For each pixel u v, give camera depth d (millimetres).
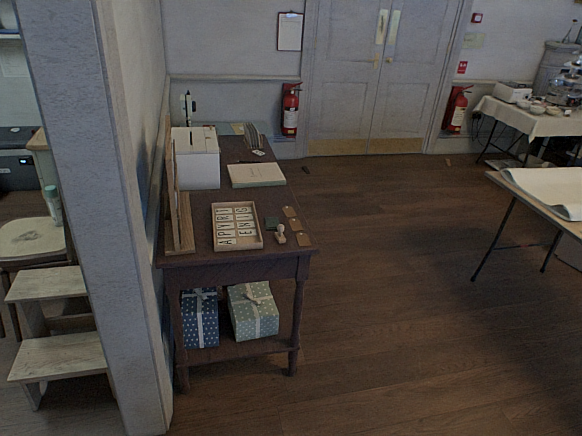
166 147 1316
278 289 2150
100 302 1233
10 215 2937
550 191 2171
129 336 1333
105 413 1716
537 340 2254
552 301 2550
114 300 1241
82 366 1625
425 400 1883
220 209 1689
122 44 1227
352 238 3004
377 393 1898
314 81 3836
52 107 915
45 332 1854
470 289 2596
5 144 3021
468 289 2595
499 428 1784
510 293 2589
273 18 3453
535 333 2300
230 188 1875
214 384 1877
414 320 2325
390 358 2079
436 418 1807
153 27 2432
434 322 2322
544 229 3319
